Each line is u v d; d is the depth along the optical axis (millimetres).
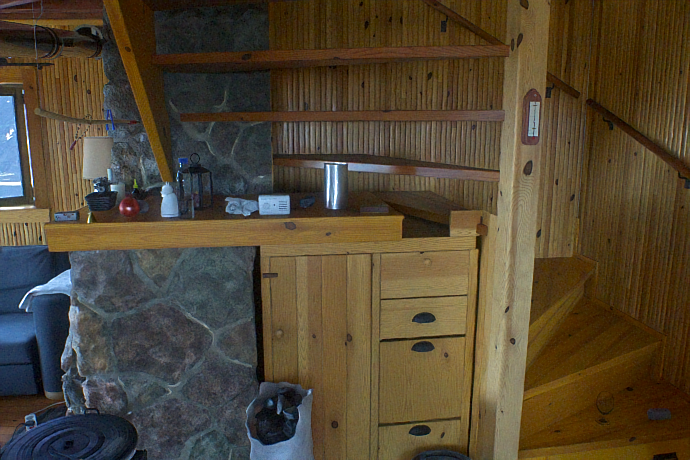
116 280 1954
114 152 2492
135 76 1938
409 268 2147
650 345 2595
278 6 2885
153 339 2018
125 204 1954
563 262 3296
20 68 3817
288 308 2104
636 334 2722
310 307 2117
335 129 3063
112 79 2442
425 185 3211
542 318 2390
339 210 2134
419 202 2727
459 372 2275
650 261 2731
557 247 3429
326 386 2195
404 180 3185
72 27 3817
